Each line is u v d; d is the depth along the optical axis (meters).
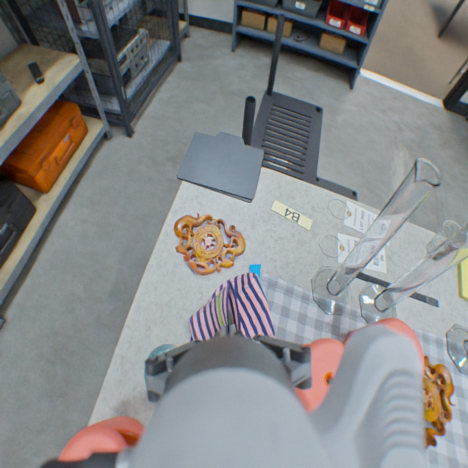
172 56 1.977
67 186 1.375
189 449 0.054
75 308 1.183
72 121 1.354
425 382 0.306
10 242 1.112
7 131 0.969
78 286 1.232
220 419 0.062
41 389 1.013
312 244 0.399
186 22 2.221
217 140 0.472
